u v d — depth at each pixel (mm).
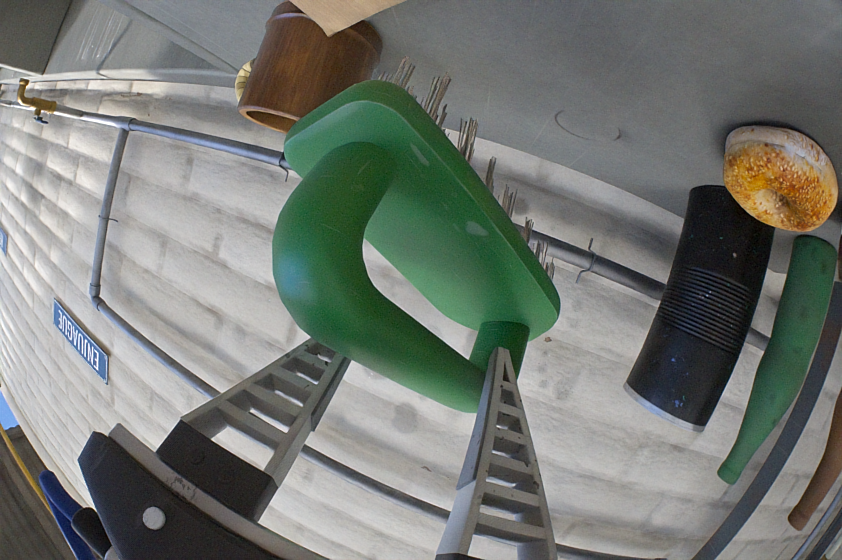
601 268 308
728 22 56
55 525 1307
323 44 195
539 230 371
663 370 195
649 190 275
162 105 589
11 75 892
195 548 54
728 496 230
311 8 176
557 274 369
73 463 884
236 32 273
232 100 528
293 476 511
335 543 496
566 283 361
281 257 79
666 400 184
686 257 201
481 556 396
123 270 645
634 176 265
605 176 309
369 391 463
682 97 120
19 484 1279
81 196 714
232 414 85
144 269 624
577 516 348
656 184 251
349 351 84
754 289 143
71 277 744
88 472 62
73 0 675
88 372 741
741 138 96
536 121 264
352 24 178
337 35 196
